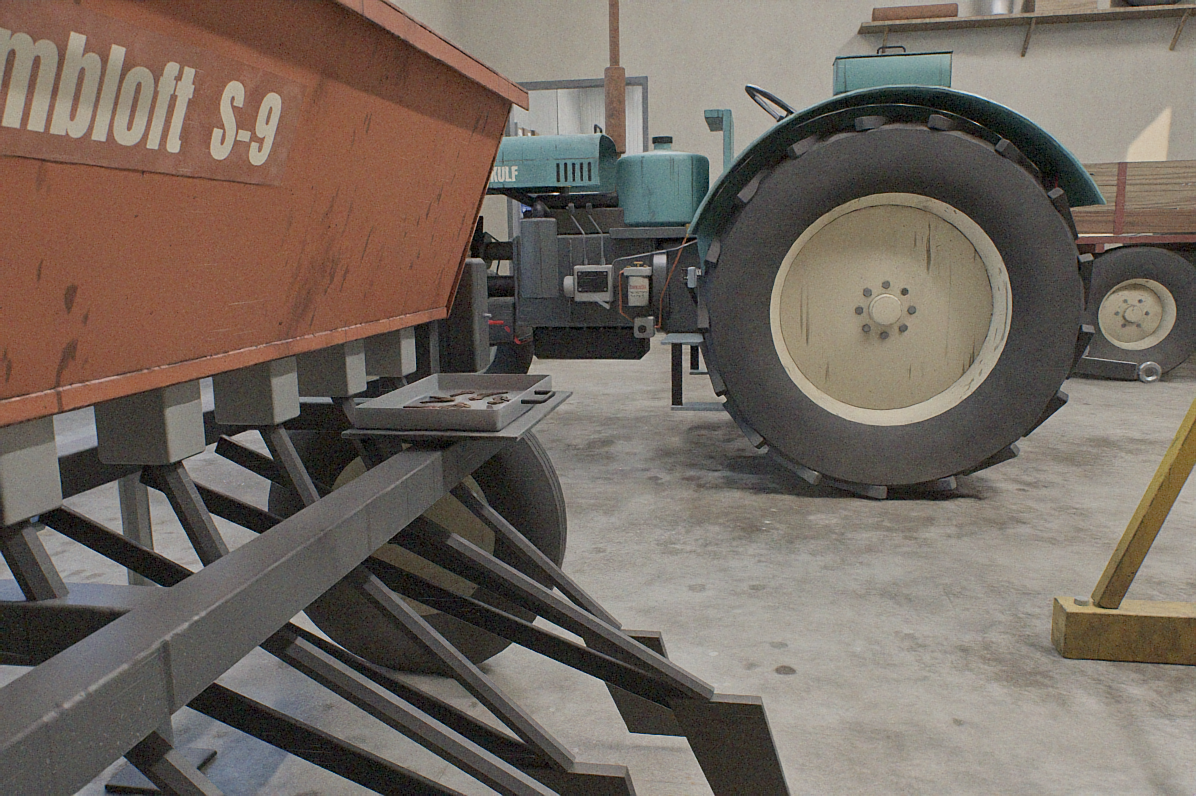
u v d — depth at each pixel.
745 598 2.124
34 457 0.702
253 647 0.736
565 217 3.577
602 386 5.317
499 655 1.851
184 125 0.719
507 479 1.664
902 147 2.698
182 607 0.678
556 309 3.613
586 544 2.525
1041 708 1.606
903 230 2.857
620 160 3.529
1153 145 7.321
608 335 3.636
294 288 1.003
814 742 1.510
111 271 0.703
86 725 0.552
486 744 1.107
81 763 0.548
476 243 3.788
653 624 1.988
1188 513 2.711
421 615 1.756
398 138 1.117
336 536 0.880
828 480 3.003
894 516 2.729
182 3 0.667
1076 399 4.628
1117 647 1.771
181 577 1.140
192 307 0.827
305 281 1.022
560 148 3.423
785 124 2.810
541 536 1.676
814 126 3.044
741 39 7.710
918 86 2.653
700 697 1.252
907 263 2.858
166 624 0.648
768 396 2.884
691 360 4.176
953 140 2.677
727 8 7.688
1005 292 2.768
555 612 1.267
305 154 0.918
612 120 3.815
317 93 0.896
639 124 13.364
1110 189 4.993
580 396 4.982
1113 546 2.435
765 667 1.779
